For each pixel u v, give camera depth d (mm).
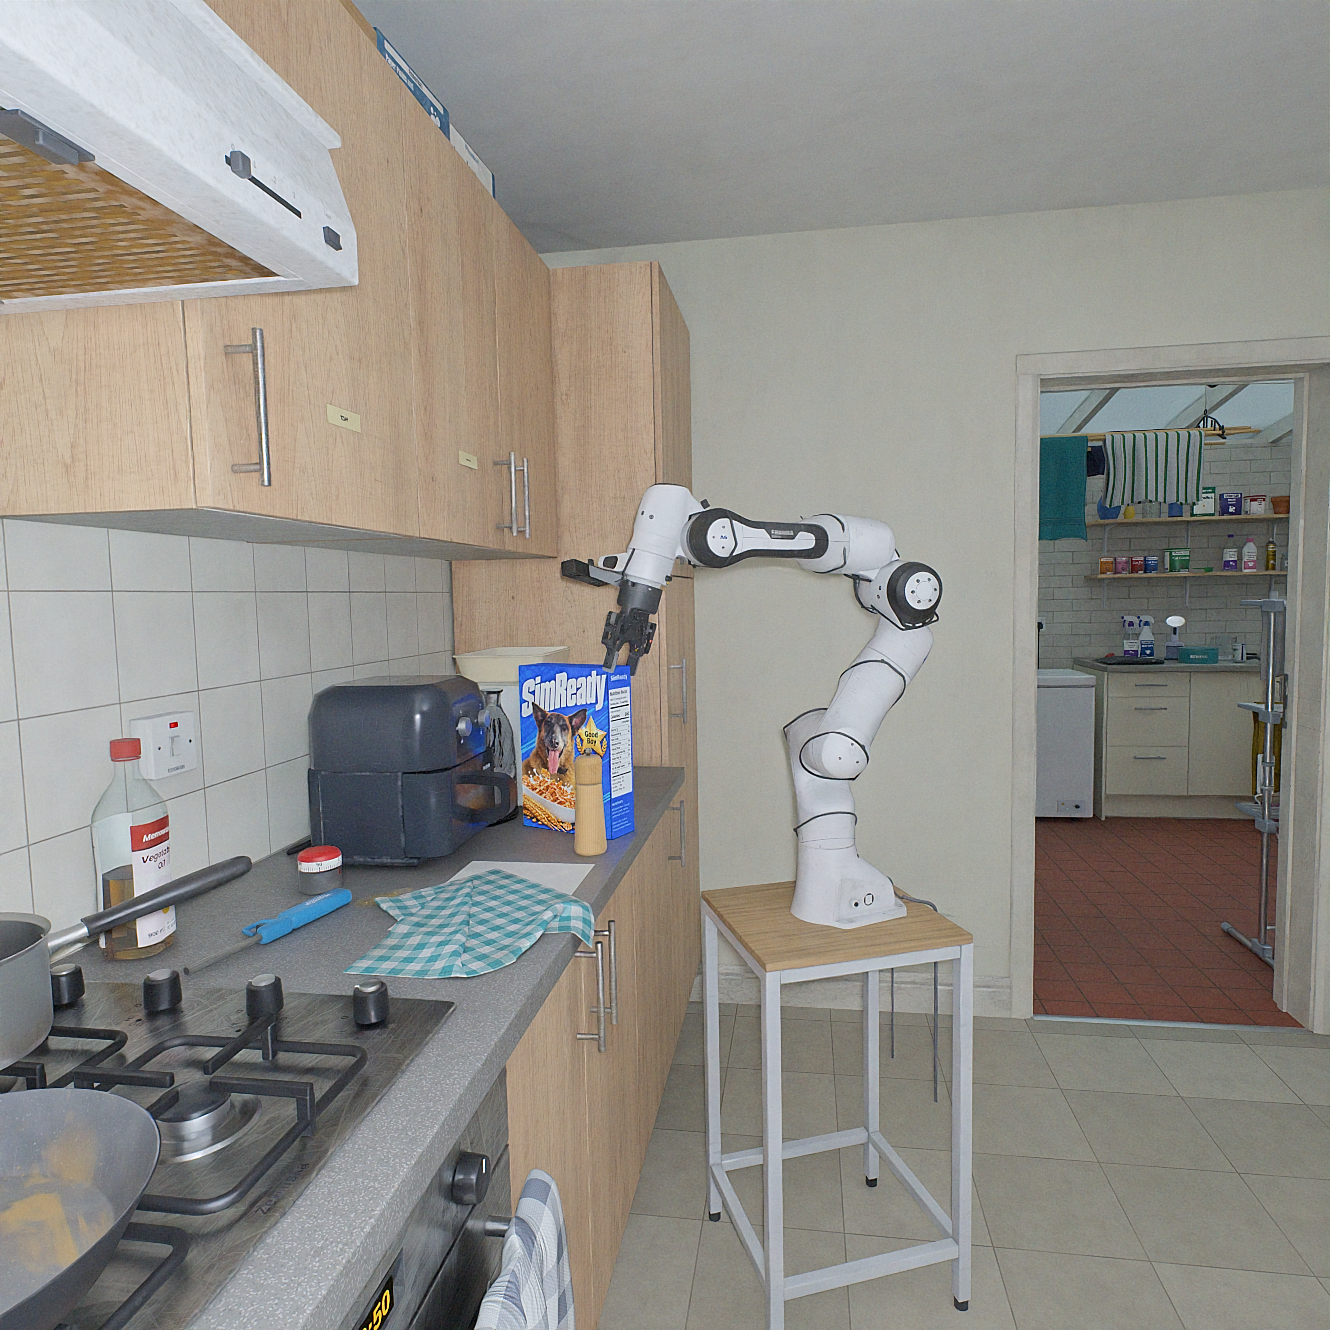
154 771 1171
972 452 2576
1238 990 2825
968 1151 1566
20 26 485
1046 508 3973
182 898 868
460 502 1559
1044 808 4867
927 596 1533
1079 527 3952
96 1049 830
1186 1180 1928
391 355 1301
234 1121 703
